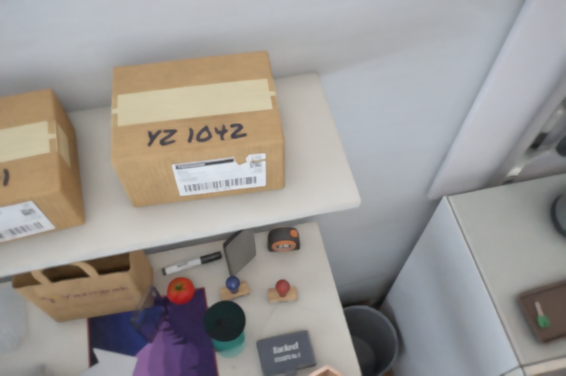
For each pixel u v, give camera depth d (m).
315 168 0.718
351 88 0.862
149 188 0.646
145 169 0.610
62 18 0.625
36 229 0.648
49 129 0.634
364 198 1.228
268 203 0.690
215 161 0.618
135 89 0.642
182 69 0.658
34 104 0.653
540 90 0.957
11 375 1.058
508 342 1.021
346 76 0.833
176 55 0.715
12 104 0.652
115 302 1.066
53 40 0.649
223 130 0.612
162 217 0.678
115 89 0.642
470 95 0.956
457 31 0.799
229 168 0.636
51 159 0.613
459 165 1.145
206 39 0.703
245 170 0.646
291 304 1.137
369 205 1.267
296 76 0.800
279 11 0.689
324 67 0.803
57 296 0.988
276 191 0.699
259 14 0.686
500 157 1.156
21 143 0.622
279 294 1.121
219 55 0.672
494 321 1.057
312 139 0.742
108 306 1.079
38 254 0.651
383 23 0.750
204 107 0.627
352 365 1.075
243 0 0.661
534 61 0.876
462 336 1.228
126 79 0.651
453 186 1.232
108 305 1.074
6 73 0.677
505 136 1.078
